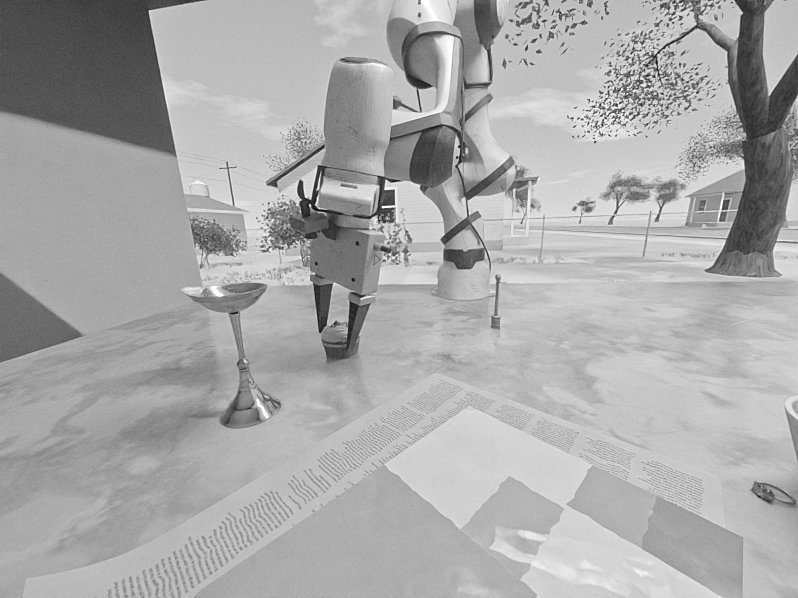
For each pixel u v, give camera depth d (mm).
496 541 203
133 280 2161
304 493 246
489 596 173
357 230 412
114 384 442
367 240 402
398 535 209
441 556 195
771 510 216
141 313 2220
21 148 1573
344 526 217
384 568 189
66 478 271
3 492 258
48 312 1688
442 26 467
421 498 237
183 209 2582
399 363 475
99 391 423
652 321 620
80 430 338
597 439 294
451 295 864
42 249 1661
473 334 587
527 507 226
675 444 284
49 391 428
